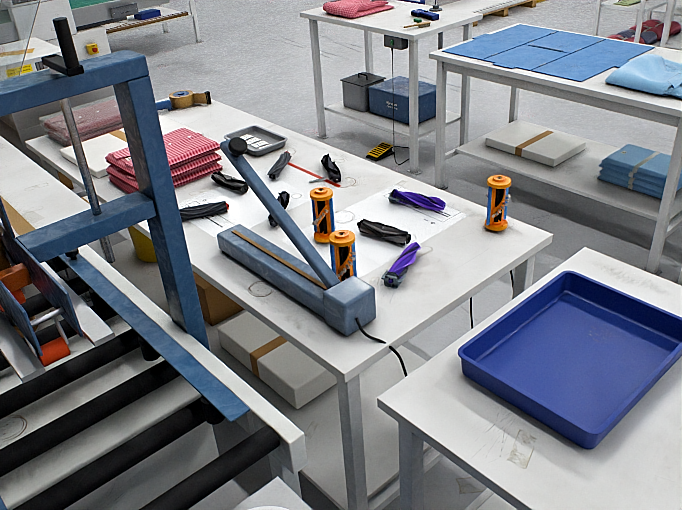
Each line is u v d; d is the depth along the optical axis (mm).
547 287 1549
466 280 1690
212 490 1231
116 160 2229
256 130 2624
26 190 2307
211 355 1533
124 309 1551
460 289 1659
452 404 1328
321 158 2388
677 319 1422
